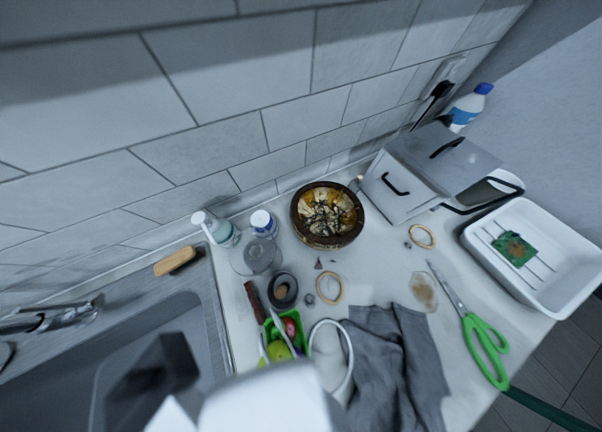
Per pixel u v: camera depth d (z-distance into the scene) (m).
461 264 0.394
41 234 0.237
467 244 0.399
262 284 0.374
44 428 0.359
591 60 0.322
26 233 0.225
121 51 0.140
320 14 0.187
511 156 0.469
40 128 0.153
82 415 0.413
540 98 0.389
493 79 0.441
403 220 0.398
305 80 0.242
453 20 0.285
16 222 0.208
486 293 0.361
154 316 0.420
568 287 0.342
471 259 0.400
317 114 0.309
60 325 0.293
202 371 0.467
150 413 0.086
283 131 0.302
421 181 0.313
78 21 0.120
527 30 0.369
